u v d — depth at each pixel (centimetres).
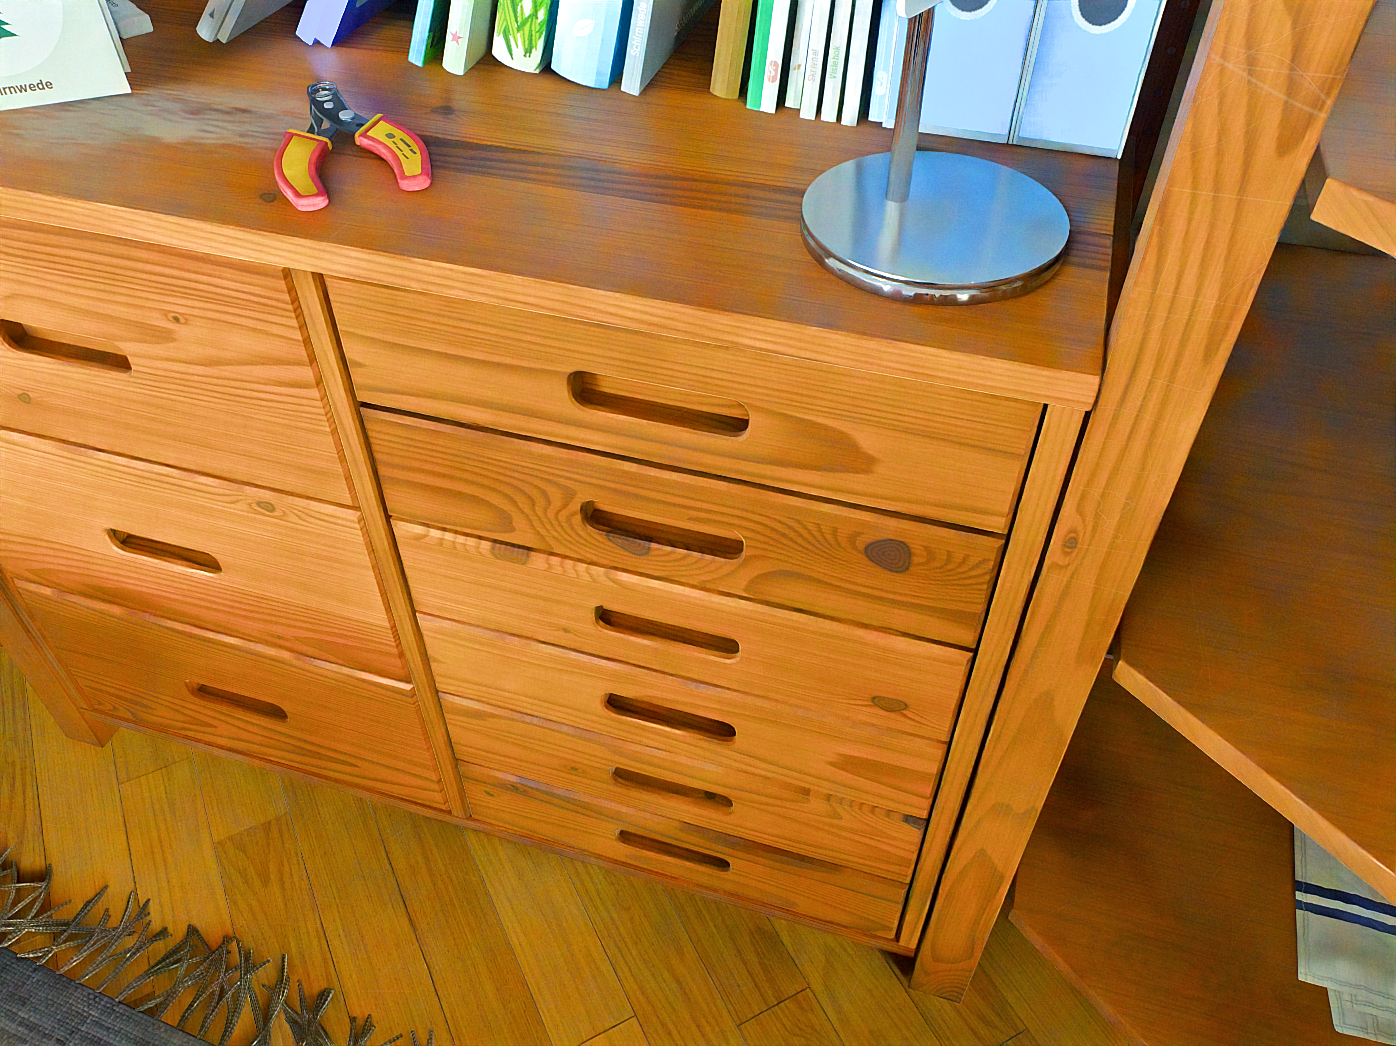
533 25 67.7
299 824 103.4
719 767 78.6
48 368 69.9
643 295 51.9
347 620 79.7
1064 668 60.6
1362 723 58.5
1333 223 41.8
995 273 50.7
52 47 64.9
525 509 65.3
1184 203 41.6
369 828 103.1
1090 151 61.9
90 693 101.7
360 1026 90.2
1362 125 44.4
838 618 64.4
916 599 60.5
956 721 69.3
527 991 92.3
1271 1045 75.6
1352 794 55.5
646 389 58.7
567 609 70.8
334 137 63.7
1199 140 39.9
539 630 73.3
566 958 94.3
